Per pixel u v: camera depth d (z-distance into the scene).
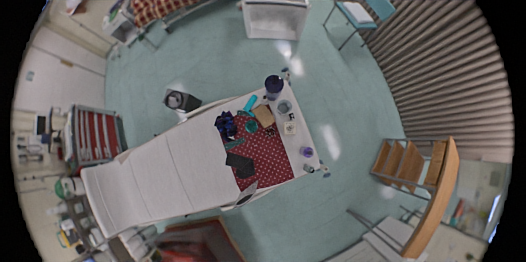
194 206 0.857
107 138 1.124
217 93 1.478
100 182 0.649
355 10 0.949
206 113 0.876
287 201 1.430
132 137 1.481
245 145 0.862
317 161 0.859
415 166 0.946
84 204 0.644
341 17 1.499
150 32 1.540
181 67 1.498
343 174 1.430
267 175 0.854
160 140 0.875
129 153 0.849
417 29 0.591
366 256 1.017
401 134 1.430
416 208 1.374
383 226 1.224
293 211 1.425
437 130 0.826
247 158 0.856
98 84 1.357
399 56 1.074
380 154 1.365
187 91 1.485
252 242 1.417
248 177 0.848
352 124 1.447
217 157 0.866
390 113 1.442
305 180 1.435
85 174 0.529
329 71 1.470
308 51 1.482
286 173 0.853
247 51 1.491
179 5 1.103
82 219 0.546
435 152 0.597
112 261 0.565
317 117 1.455
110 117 1.261
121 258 0.785
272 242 1.414
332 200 1.422
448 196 0.430
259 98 0.874
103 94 1.490
